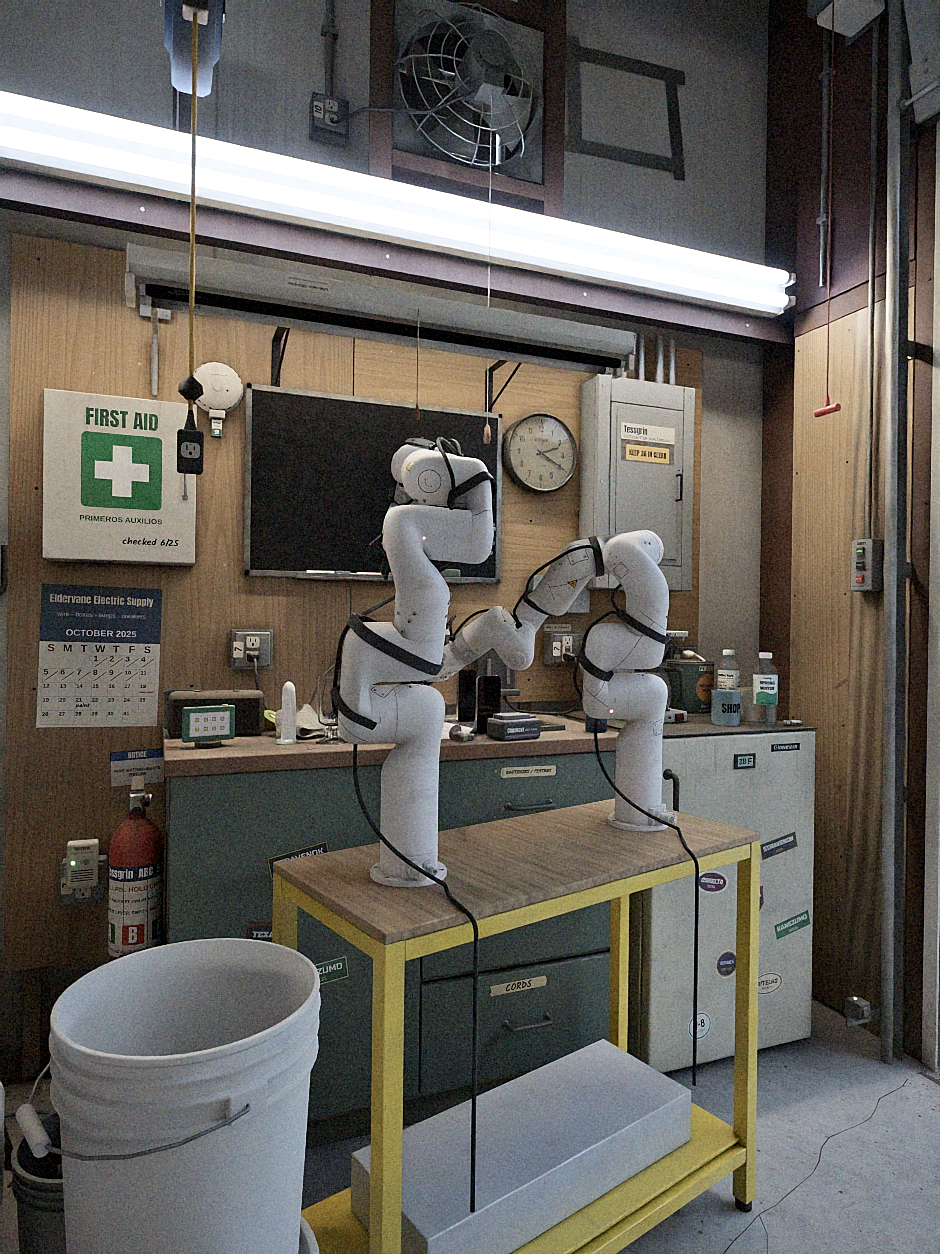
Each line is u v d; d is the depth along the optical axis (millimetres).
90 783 1992
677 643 2661
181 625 2069
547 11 2276
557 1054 1904
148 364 2033
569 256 2170
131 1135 803
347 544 2220
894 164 2080
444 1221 1212
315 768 1680
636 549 1513
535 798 1875
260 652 2083
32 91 1969
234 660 2063
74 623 1974
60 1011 912
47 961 1959
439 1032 1789
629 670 2332
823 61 2425
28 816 1940
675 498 2509
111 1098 810
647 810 1585
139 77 2061
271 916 1646
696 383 2681
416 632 1198
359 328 1793
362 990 1721
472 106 2255
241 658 2065
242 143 2164
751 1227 1531
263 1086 847
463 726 2065
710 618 2771
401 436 2276
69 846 1883
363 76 2287
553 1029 1899
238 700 1857
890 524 2090
